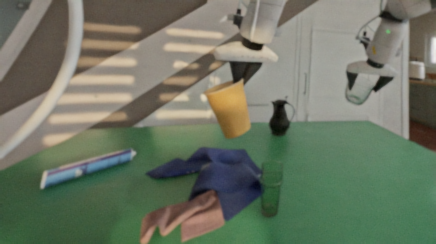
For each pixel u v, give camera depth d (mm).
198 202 599
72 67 160
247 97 1457
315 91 1589
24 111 1171
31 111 1178
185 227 539
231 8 1465
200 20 1408
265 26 387
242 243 504
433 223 613
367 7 1751
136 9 1347
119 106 1269
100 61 1286
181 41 1371
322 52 1623
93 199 640
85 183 713
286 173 797
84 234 529
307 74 1580
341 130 1325
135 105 1292
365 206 650
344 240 528
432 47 4665
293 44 1565
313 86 1587
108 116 1257
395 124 1754
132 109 1287
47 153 911
